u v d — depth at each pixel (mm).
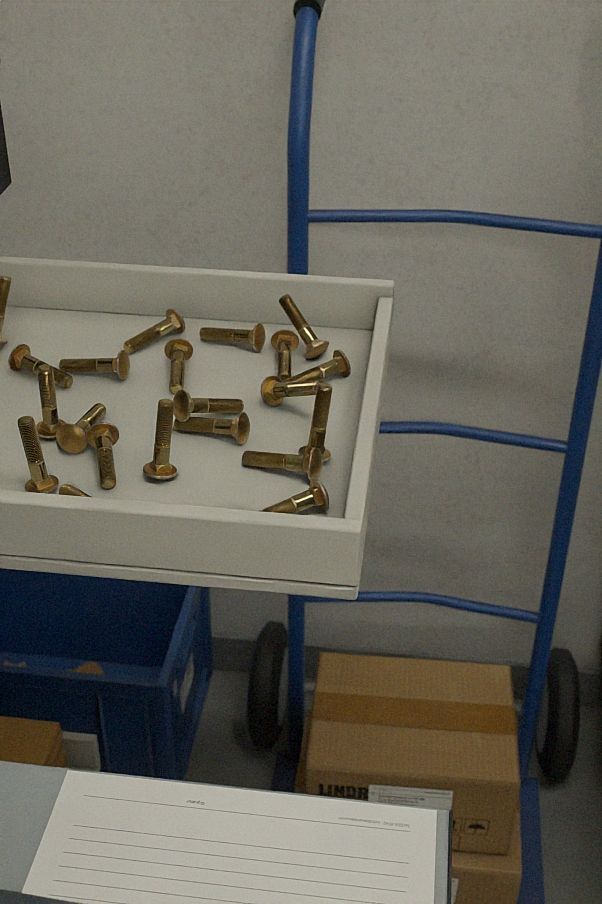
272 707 1705
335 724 1431
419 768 1374
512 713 1446
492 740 1411
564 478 1422
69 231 1547
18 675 1585
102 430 789
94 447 802
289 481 769
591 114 1371
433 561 1782
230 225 1512
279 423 830
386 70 1374
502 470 1671
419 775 1366
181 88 1418
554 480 1669
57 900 507
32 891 580
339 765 1377
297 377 863
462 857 1433
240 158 1459
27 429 727
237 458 791
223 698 1905
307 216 1273
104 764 1680
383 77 1379
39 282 966
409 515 1738
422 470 1689
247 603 1882
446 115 1394
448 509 1723
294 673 1671
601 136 1384
